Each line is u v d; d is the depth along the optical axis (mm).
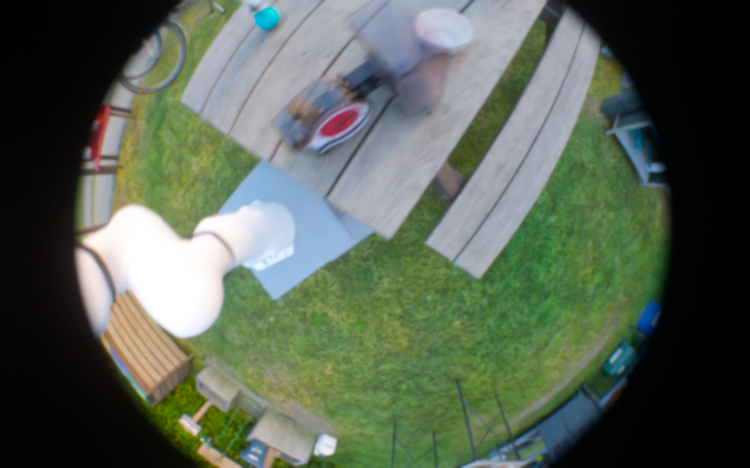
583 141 844
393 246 1127
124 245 147
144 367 1087
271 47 320
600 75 690
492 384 1215
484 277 1080
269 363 1465
